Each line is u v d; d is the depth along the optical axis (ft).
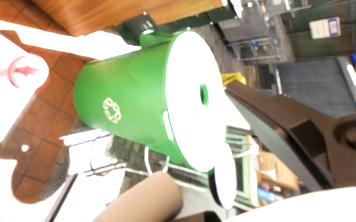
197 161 2.575
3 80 0.842
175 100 2.441
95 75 4.013
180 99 2.578
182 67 2.807
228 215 4.675
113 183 4.843
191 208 5.130
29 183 3.513
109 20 3.748
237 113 7.075
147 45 3.498
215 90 3.588
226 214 4.629
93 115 3.890
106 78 3.646
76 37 4.828
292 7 12.529
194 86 2.865
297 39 14.333
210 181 3.373
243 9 11.368
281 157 0.196
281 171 5.596
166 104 2.375
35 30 4.167
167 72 2.492
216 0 2.070
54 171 3.874
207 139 2.928
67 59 4.588
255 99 0.185
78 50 4.868
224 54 14.065
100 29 4.146
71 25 4.448
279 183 5.593
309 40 14.013
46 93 4.065
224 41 14.732
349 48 13.301
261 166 5.949
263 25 11.671
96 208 0.292
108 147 4.944
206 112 2.989
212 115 3.140
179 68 2.734
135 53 3.477
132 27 6.084
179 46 2.867
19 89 0.798
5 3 3.831
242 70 17.032
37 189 3.586
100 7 3.534
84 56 4.965
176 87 2.565
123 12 3.406
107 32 5.761
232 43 14.398
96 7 3.578
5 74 0.800
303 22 13.055
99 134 4.824
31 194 3.501
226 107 7.389
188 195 5.359
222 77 10.836
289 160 0.170
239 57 14.886
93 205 0.291
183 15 2.412
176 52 2.762
